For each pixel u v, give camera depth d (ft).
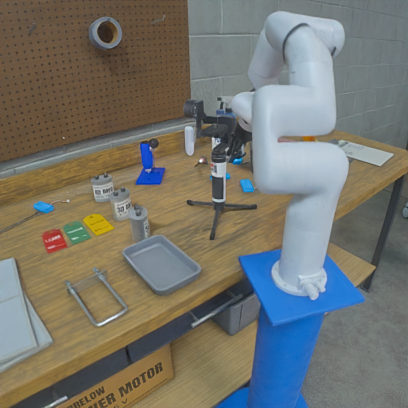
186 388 3.952
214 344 4.572
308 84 1.802
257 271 2.431
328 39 2.001
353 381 4.538
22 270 2.604
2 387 1.664
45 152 3.838
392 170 4.300
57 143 3.813
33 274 2.561
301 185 1.822
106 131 4.169
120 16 3.656
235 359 4.333
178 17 4.126
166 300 2.324
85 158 4.078
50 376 1.806
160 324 2.265
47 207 3.455
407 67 9.458
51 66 3.410
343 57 6.987
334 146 1.839
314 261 2.097
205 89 4.993
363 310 5.793
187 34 4.318
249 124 3.456
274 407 2.893
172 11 4.037
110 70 3.868
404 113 10.598
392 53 8.462
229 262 2.690
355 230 8.162
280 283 2.260
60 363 1.834
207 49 4.717
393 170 4.300
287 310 2.076
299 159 1.778
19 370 1.772
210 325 4.890
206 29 4.563
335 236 7.964
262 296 2.200
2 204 3.599
